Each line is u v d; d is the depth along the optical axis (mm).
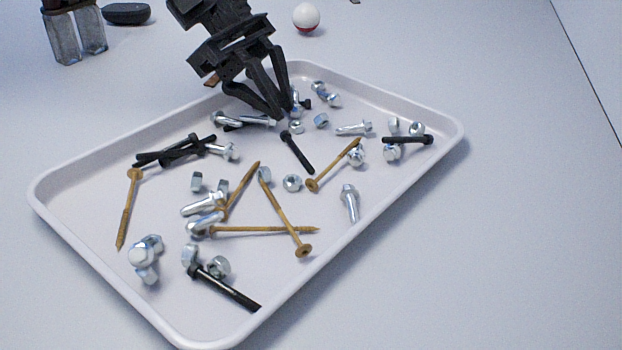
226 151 523
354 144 540
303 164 525
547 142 583
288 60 682
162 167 518
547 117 629
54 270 409
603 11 707
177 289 395
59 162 526
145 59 732
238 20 529
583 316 387
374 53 771
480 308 390
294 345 359
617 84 621
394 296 397
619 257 439
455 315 384
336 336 366
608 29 678
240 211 471
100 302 385
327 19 882
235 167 526
